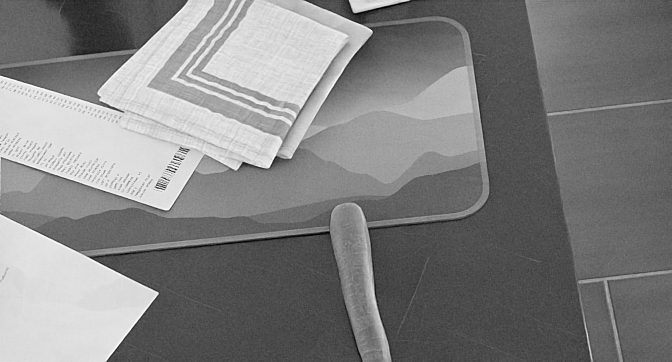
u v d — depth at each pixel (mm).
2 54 1371
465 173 1234
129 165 1275
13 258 1232
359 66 1313
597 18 2529
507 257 1185
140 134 1294
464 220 1210
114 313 1193
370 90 1296
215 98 1292
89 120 1310
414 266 1190
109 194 1261
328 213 1226
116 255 1226
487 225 1205
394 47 1322
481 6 1342
